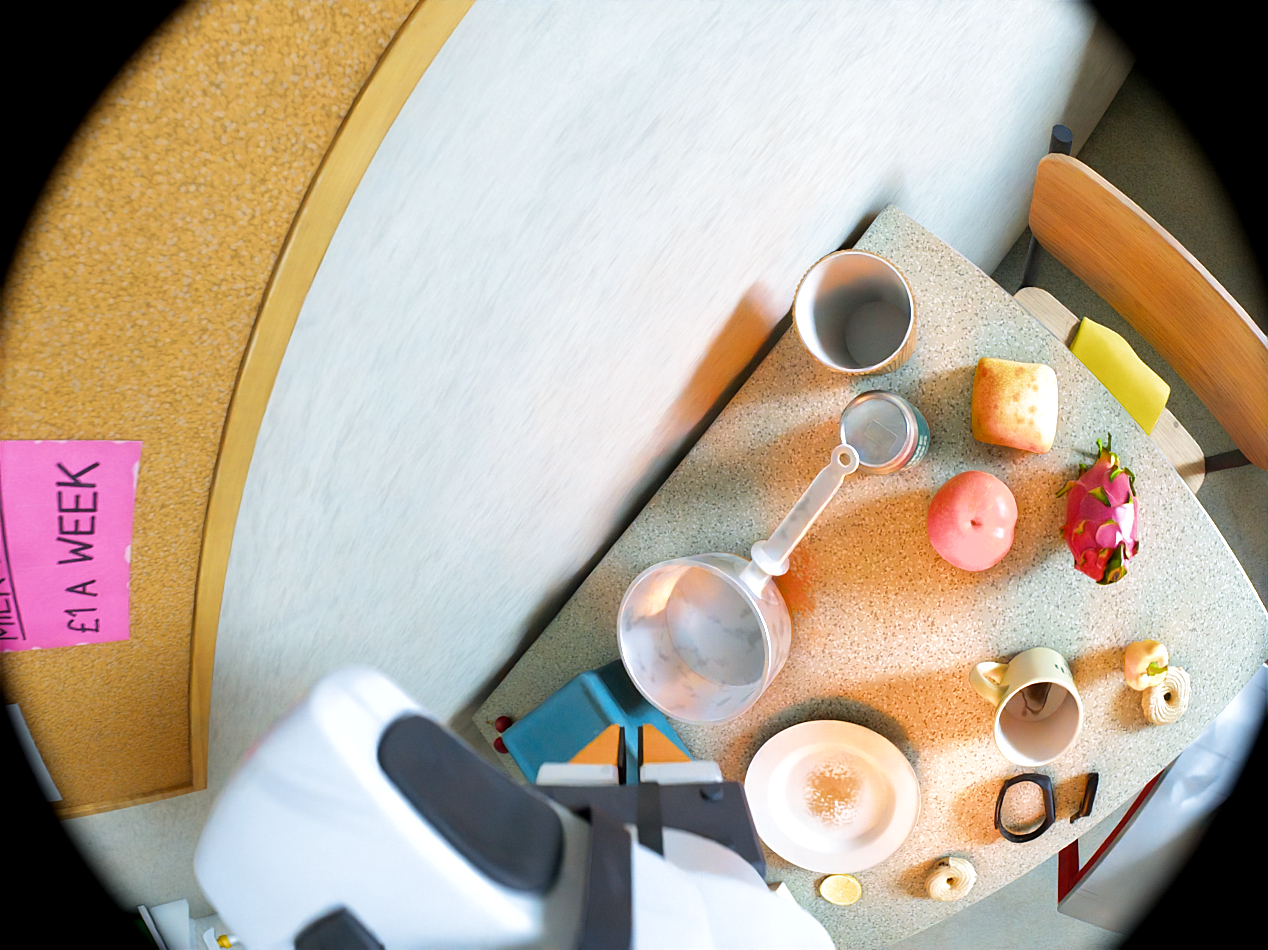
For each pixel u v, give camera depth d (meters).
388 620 0.530
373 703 0.076
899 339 0.517
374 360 0.309
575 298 0.383
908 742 0.524
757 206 0.425
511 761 0.838
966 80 0.443
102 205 0.128
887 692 0.538
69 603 0.221
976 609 0.489
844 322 0.540
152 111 0.119
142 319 0.176
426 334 0.322
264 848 0.064
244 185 0.173
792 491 0.590
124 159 0.123
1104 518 0.357
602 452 0.565
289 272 0.213
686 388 0.578
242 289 0.206
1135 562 0.396
